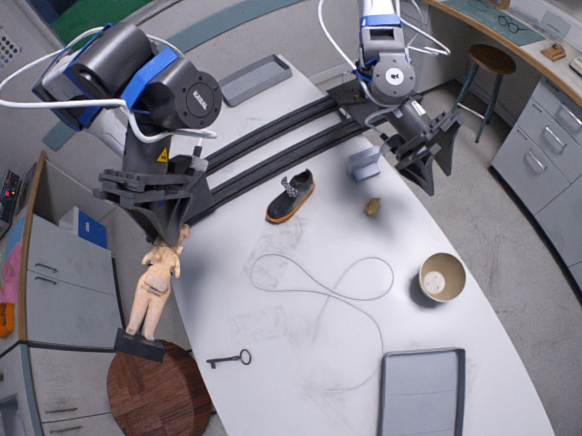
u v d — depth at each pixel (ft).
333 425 1.413
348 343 1.626
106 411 3.105
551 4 2.289
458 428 1.164
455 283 1.518
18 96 3.073
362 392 1.472
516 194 4.416
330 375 1.562
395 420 1.326
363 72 1.180
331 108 2.411
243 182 2.157
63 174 4.971
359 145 2.231
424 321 1.570
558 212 3.254
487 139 5.186
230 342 1.782
